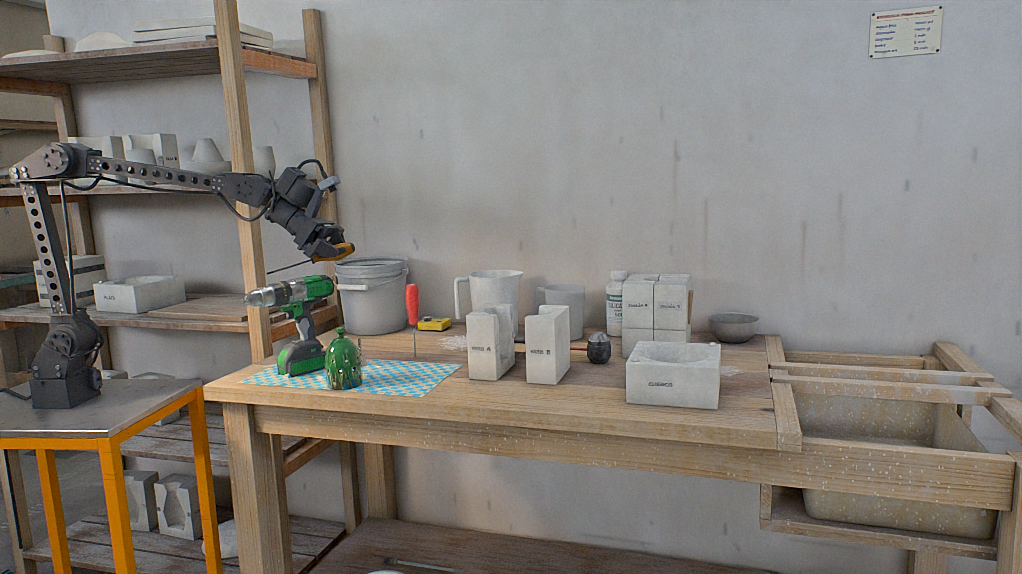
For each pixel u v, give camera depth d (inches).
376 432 60.50
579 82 75.10
